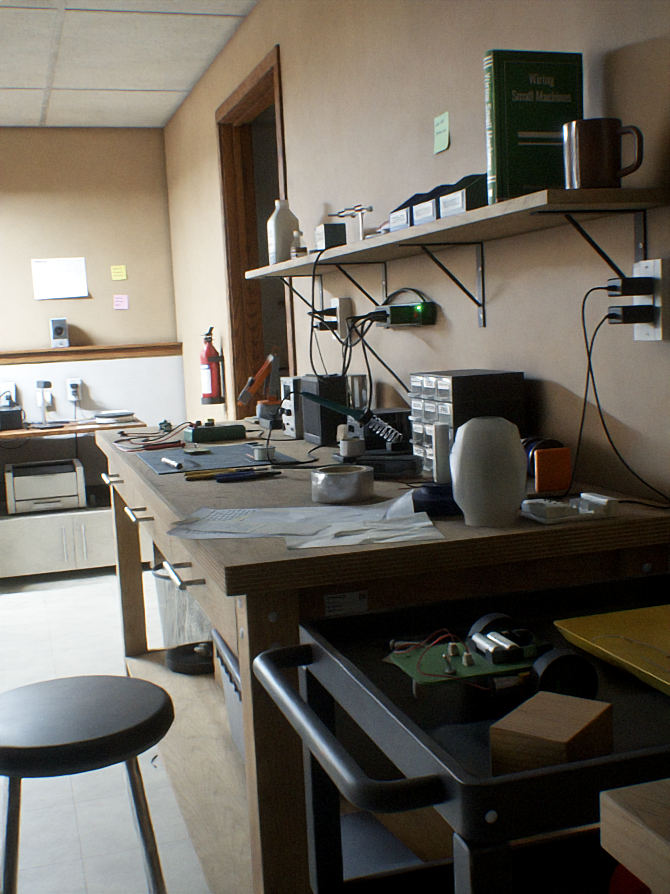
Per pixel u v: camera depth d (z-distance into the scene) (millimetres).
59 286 5765
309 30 3101
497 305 2067
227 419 4777
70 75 4568
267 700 1360
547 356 1892
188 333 5608
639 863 605
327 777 1260
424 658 1063
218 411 4971
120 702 1644
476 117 2088
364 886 1315
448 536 1409
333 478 1700
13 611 4633
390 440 2327
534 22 1839
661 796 632
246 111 4144
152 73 4603
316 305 3266
